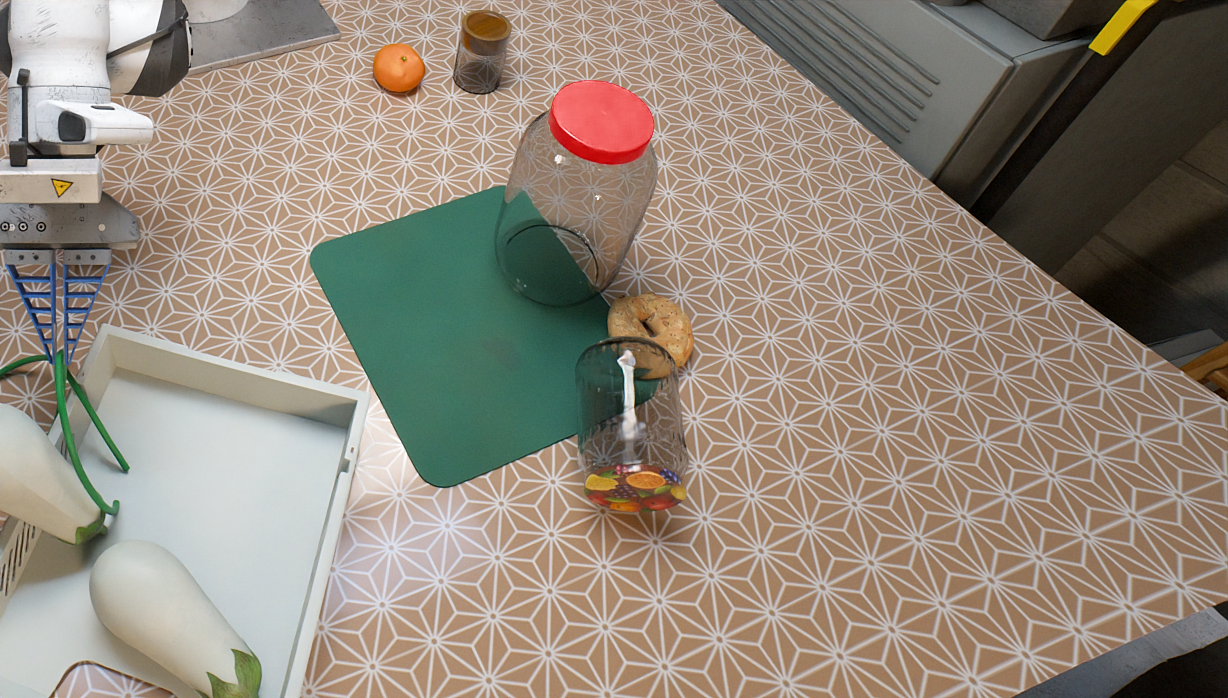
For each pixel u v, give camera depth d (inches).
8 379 34.21
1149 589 25.71
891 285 34.78
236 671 23.68
